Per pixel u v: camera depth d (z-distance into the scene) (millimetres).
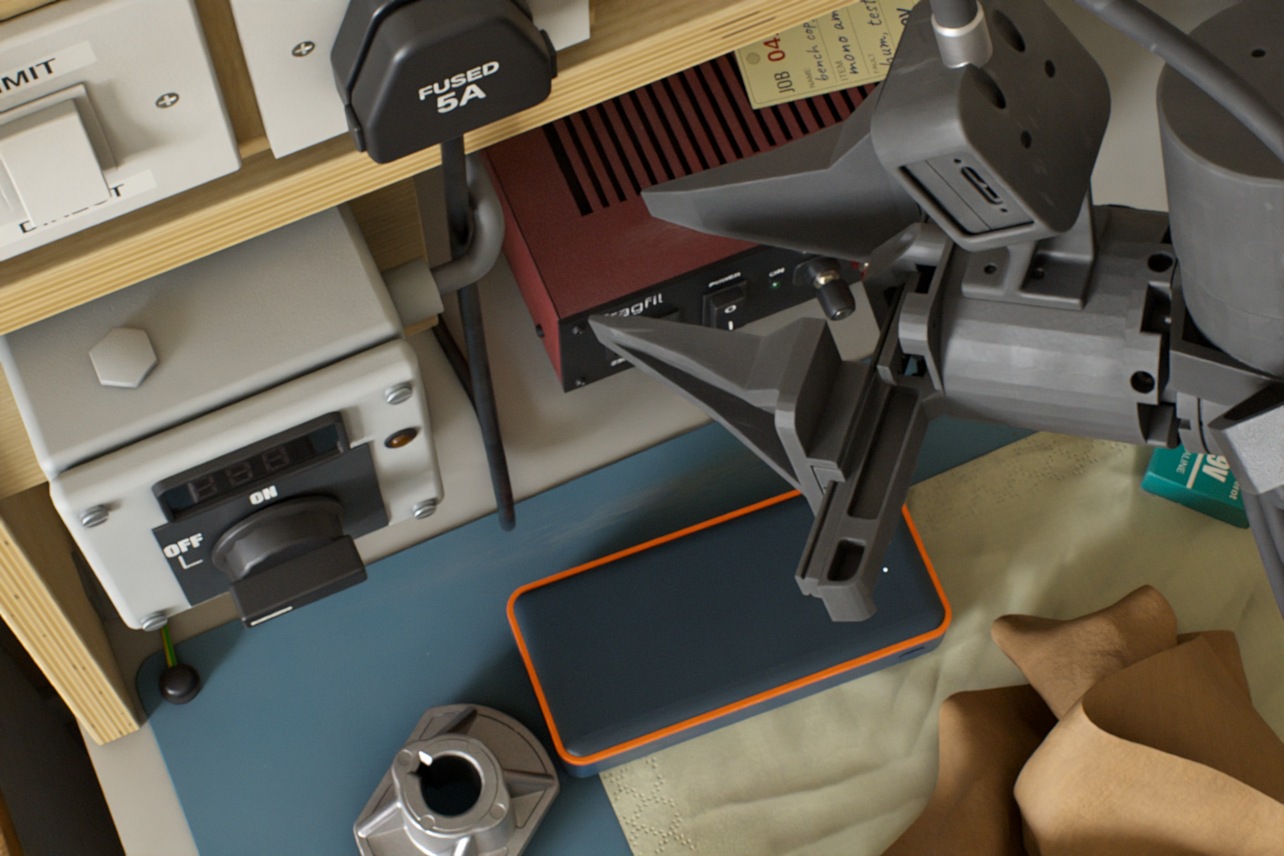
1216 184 514
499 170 953
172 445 629
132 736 940
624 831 922
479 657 950
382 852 909
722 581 927
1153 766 834
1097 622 895
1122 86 1048
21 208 589
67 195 577
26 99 552
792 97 964
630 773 931
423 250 710
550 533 969
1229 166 510
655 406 992
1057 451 980
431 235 1022
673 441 984
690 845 920
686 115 962
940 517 970
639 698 910
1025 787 857
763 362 606
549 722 909
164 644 948
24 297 619
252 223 635
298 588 676
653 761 933
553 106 648
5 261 615
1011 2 539
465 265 671
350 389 635
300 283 646
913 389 608
